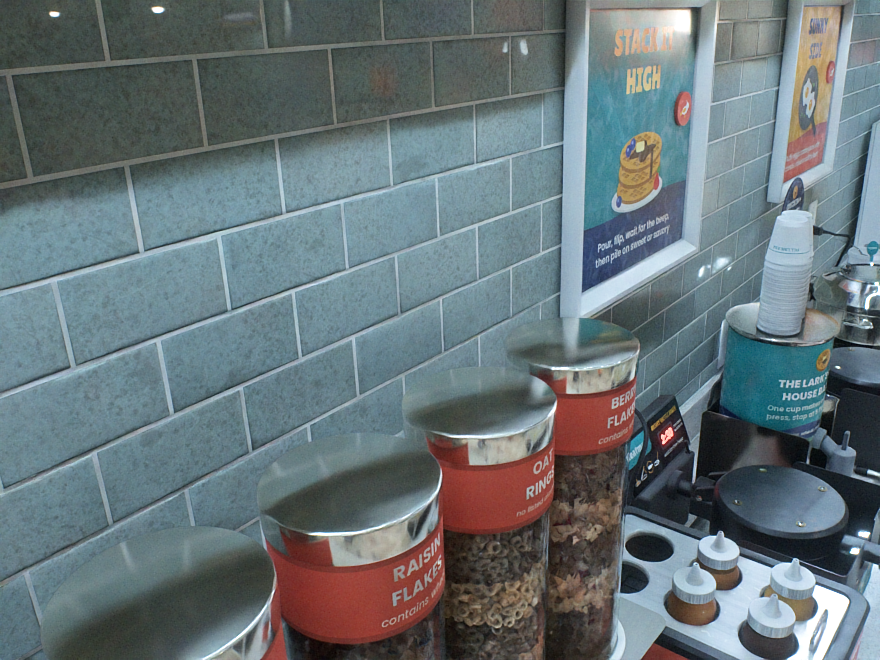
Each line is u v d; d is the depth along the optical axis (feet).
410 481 1.757
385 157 2.815
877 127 8.549
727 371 4.896
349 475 1.786
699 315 5.694
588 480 2.459
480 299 3.472
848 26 6.890
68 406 2.076
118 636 1.331
